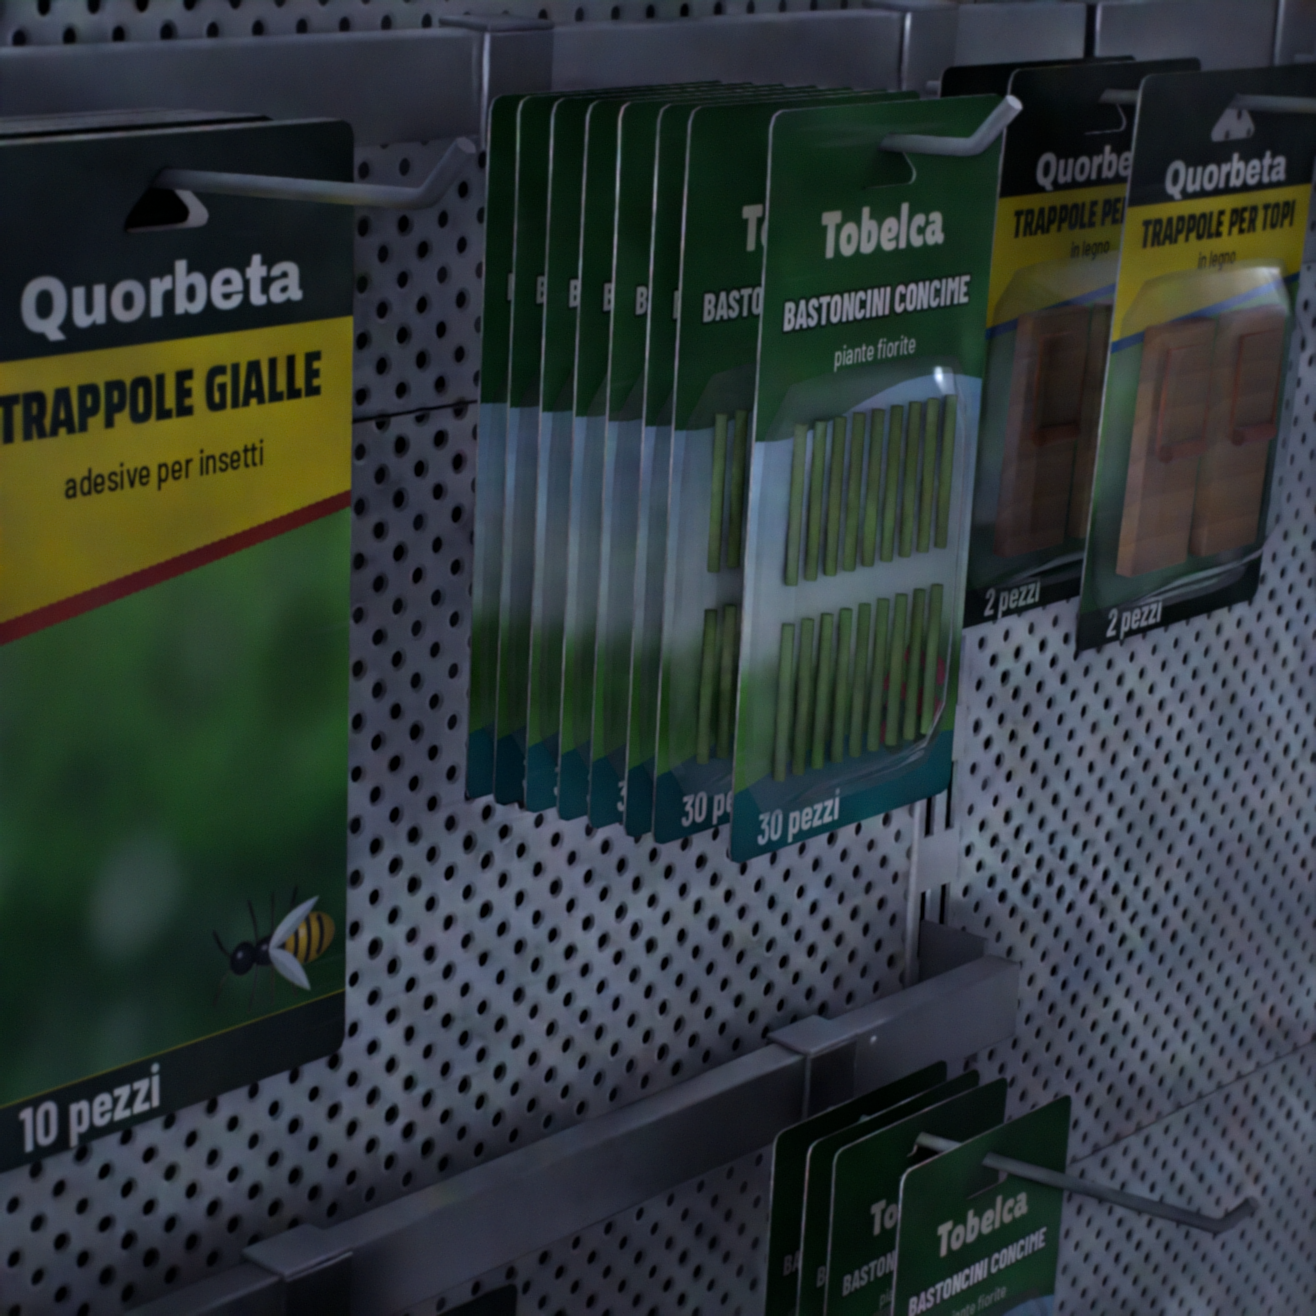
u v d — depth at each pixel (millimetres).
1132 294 999
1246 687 1439
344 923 842
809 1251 1123
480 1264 1038
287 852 821
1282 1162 1557
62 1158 956
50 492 740
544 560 903
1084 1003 1386
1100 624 1033
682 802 897
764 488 849
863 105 848
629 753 891
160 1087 803
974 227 896
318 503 805
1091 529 1015
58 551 745
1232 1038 1493
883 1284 1143
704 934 1173
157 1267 995
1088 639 1030
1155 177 992
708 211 851
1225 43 1232
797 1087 1153
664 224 854
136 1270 989
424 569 1024
